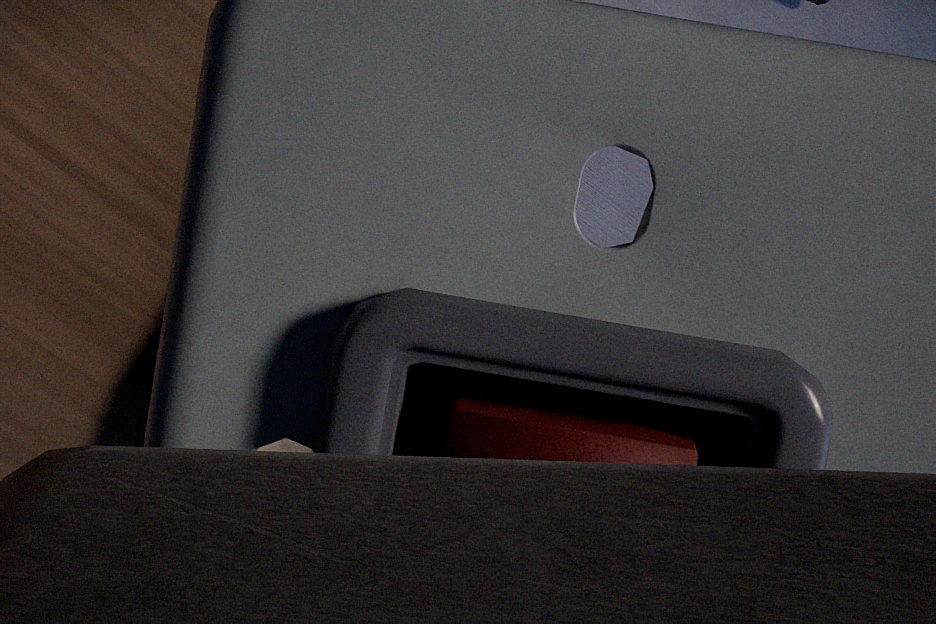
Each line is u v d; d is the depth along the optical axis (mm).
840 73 132
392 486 61
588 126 132
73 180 374
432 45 132
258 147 133
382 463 63
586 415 137
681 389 131
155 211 383
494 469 63
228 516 58
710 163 132
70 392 384
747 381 130
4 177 368
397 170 133
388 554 56
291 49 132
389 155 133
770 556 56
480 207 133
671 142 132
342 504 60
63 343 381
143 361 390
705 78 132
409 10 132
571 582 54
